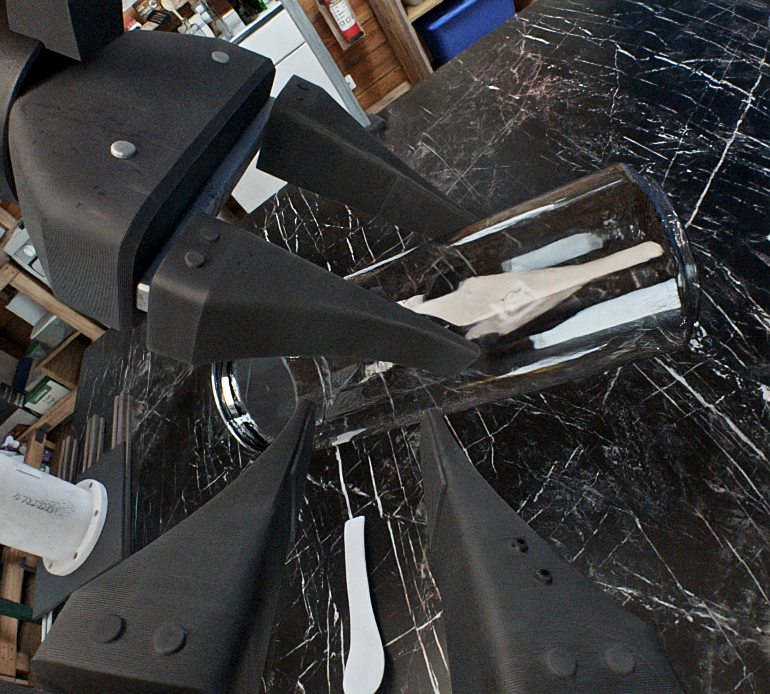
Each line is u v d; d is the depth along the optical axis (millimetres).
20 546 483
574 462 339
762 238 352
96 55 120
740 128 422
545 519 327
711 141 432
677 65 519
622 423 336
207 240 107
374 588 361
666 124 476
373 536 387
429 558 353
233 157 144
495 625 65
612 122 521
